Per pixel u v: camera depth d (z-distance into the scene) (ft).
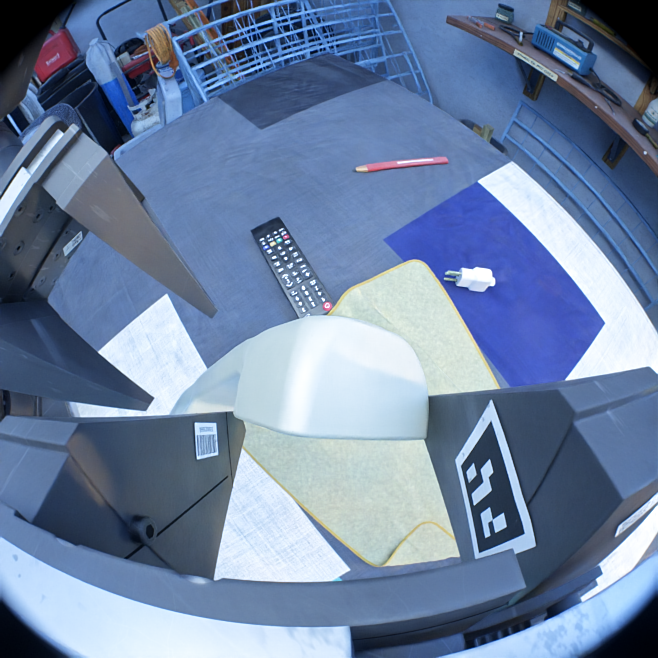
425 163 1.594
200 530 0.240
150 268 0.387
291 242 1.419
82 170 0.261
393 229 1.490
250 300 1.427
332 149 1.688
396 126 1.734
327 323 0.298
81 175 0.262
